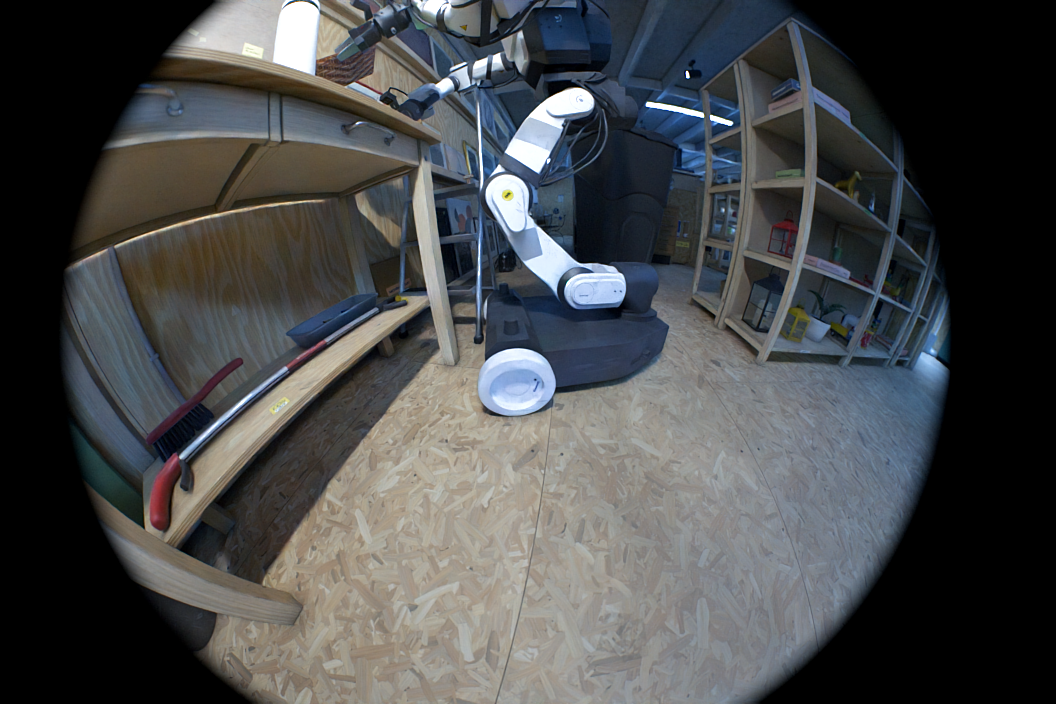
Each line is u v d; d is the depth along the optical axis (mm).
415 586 226
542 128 417
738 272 744
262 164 179
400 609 185
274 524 254
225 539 161
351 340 478
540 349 559
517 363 499
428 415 608
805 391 415
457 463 468
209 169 109
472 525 339
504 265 2178
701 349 777
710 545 211
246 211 346
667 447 434
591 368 602
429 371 802
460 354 895
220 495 225
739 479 297
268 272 469
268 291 479
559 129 413
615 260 1394
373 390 712
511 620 183
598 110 394
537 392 571
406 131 391
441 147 1284
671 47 741
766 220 581
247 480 323
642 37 683
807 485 186
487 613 194
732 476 311
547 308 825
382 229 969
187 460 115
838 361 452
